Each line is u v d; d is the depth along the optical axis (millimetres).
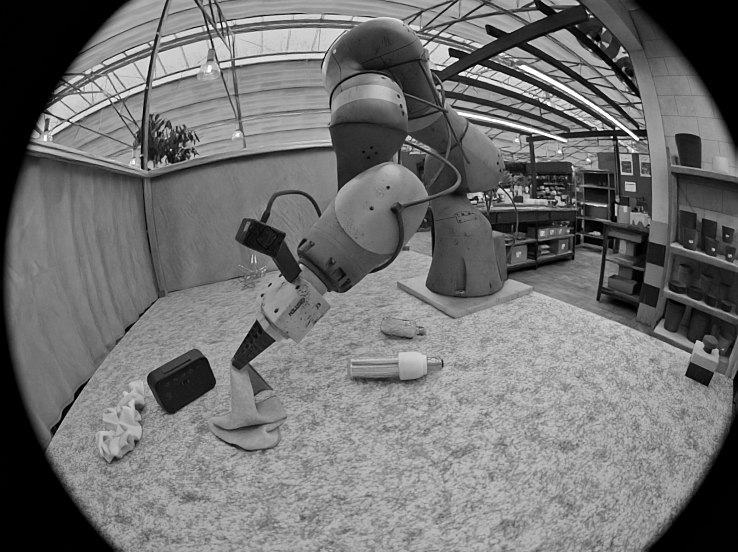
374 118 384
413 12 4013
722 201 823
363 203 360
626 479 169
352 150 430
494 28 1636
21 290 184
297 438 336
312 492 249
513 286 795
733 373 175
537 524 170
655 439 196
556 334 532
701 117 750
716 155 750
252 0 2694
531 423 317
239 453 297
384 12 4077
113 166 562
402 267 1169
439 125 576
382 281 1005
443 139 602
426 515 214
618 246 4390
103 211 573
